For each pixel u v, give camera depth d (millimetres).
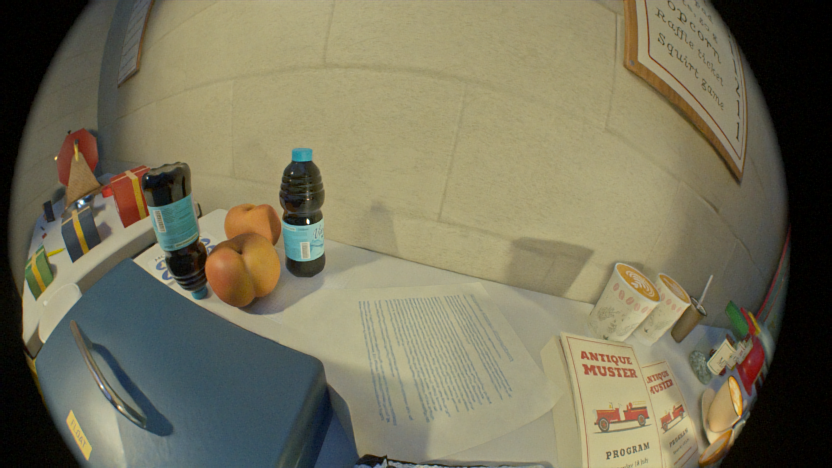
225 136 362
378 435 152
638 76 164
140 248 307
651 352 224
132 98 366
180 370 84
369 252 385
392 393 189
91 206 270
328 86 289
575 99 220
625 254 288
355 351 223
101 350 57
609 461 83
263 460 63
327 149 335
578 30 169
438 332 261
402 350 233
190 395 75
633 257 285
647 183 229
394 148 314
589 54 182
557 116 239
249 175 390
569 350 202
